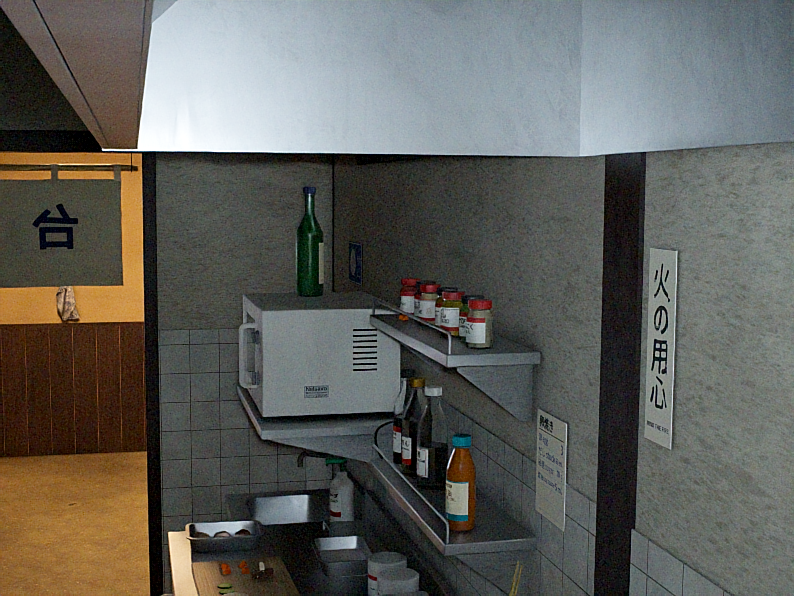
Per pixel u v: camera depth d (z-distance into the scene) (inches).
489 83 64.25
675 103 54.21
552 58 65.03
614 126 61.17
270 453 150.53
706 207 52.38
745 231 49.04
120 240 145.40
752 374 48.67
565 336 69.96
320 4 61.47
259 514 141.16
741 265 49.42
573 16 65.10
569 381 69.43
